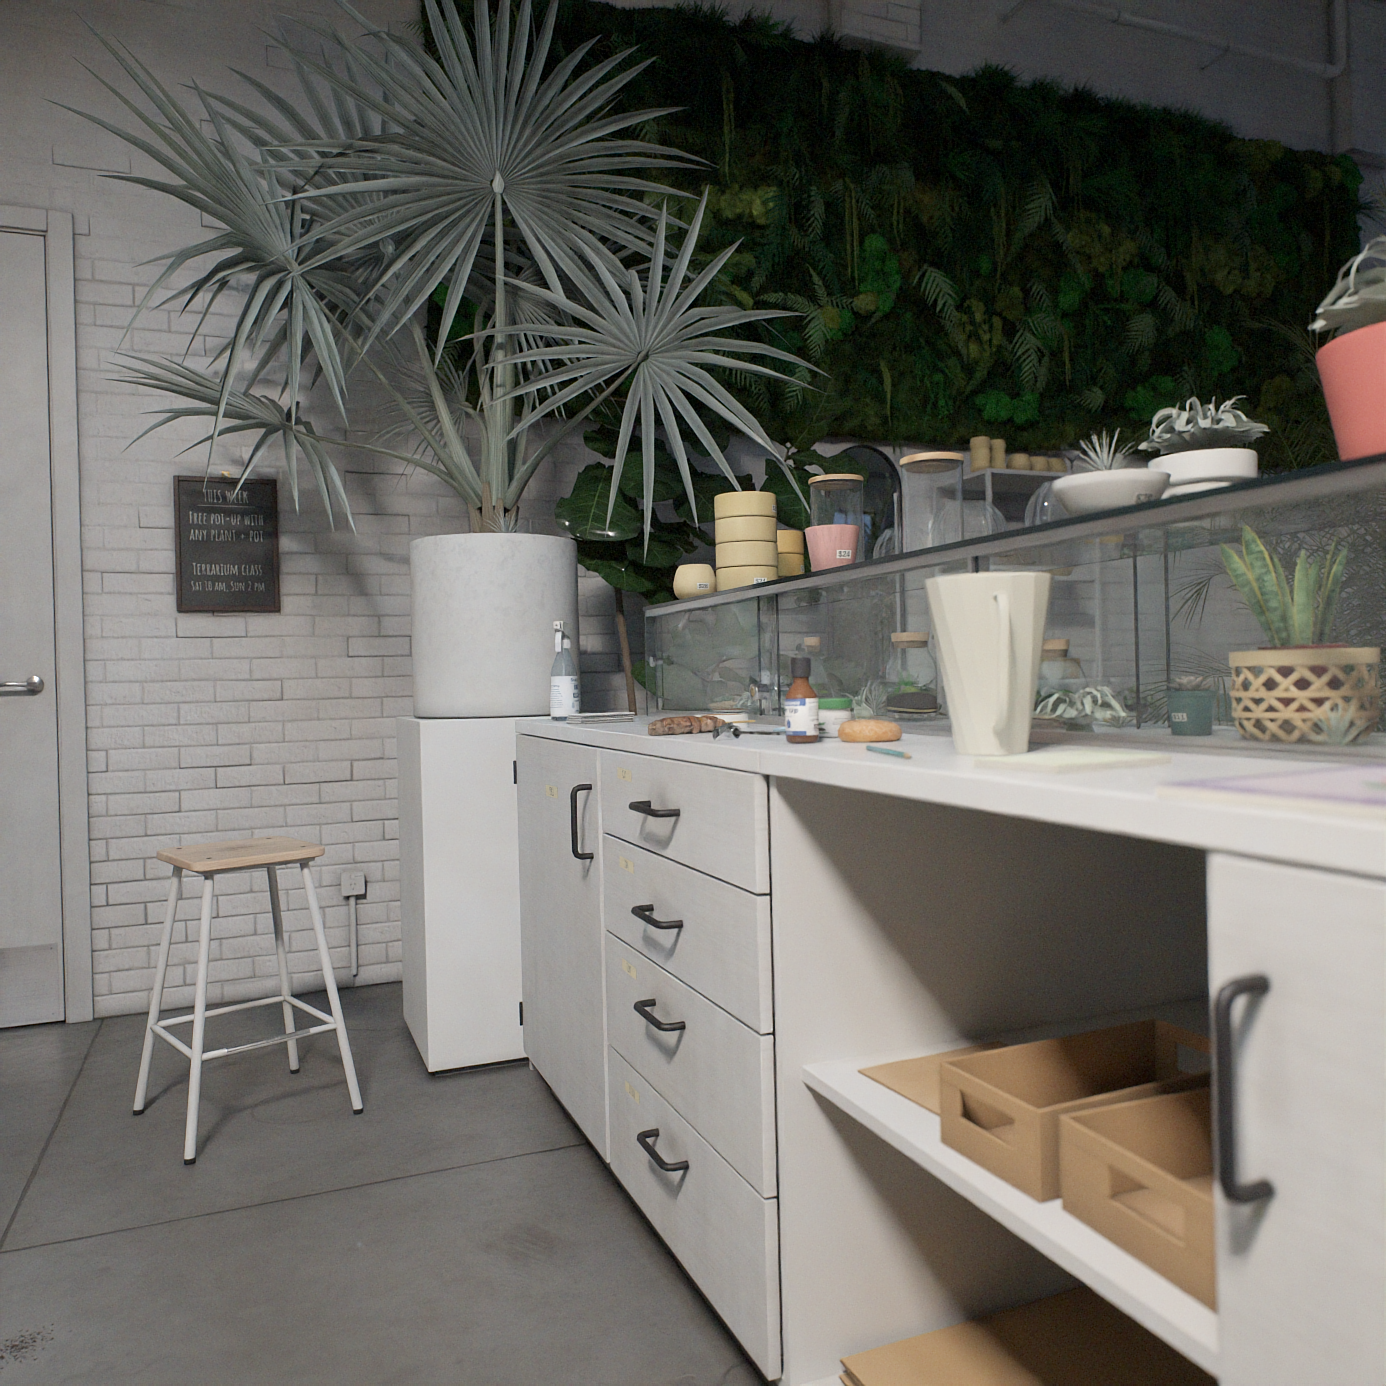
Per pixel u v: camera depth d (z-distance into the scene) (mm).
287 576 3544
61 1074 2858
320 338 2761
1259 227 5009
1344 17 5136
